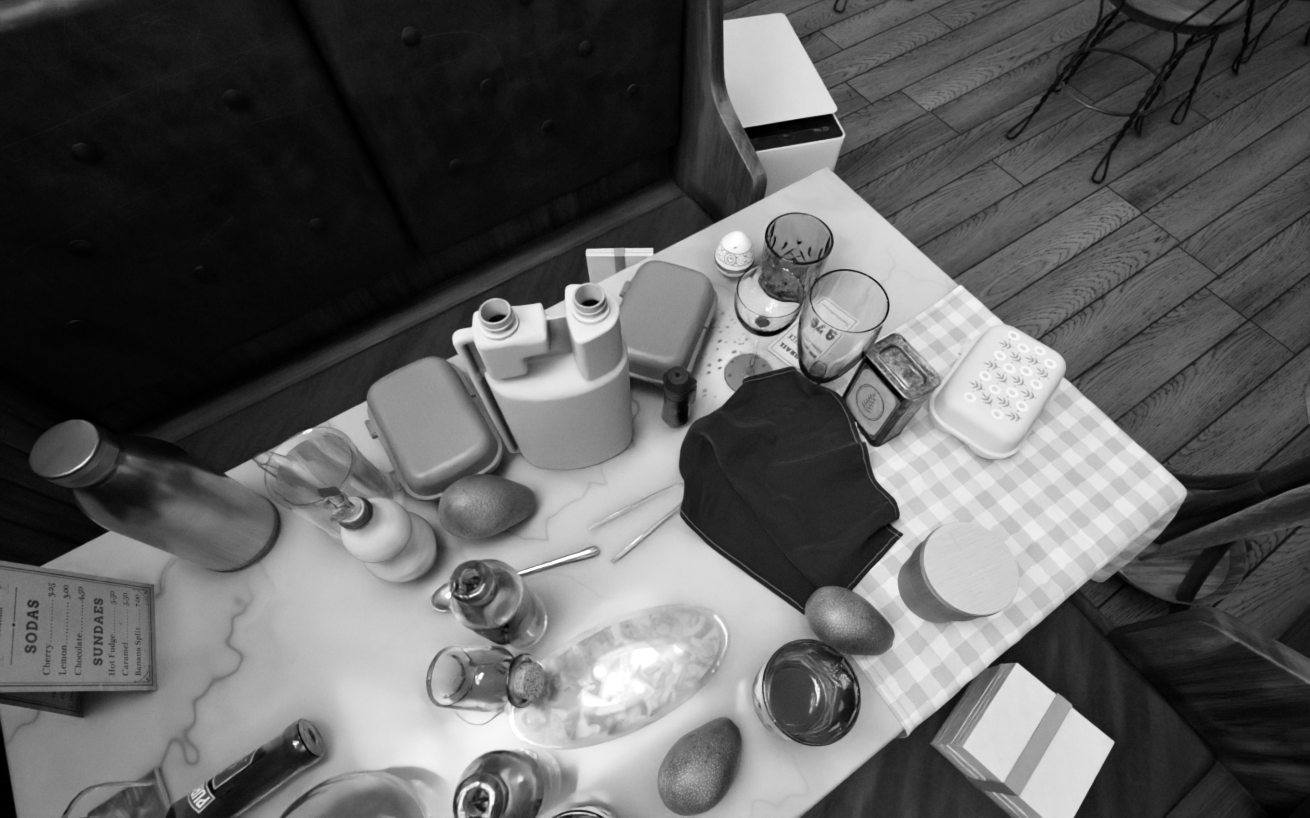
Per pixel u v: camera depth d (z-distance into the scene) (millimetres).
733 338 778
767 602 632
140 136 700
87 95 647
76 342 834
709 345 773
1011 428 648
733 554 653
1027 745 729
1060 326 1696
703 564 650
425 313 1172
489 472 675
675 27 990
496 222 1088
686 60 1069
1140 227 1860
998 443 657
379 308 1167
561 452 650
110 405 1004
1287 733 727
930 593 559
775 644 614
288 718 583
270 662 605
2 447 812
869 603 589
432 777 562
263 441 1013
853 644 568
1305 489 926
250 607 629
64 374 858
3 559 716
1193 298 1740
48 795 555
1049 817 698
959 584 549
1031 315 1712
